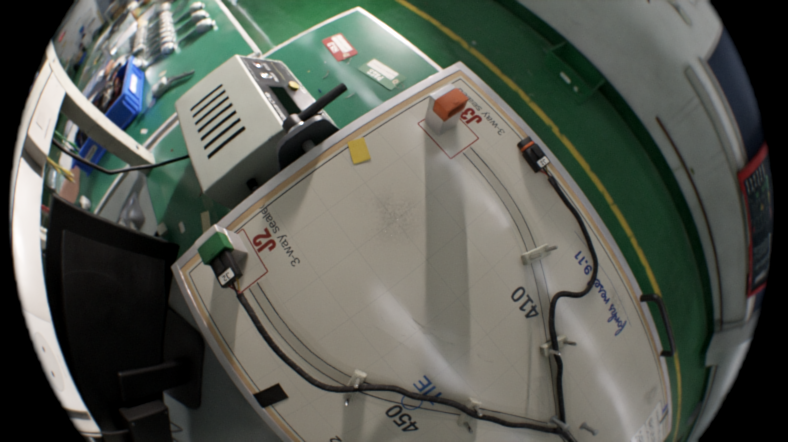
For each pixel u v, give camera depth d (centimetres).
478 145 30.7
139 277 26.2
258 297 26.0
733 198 60.7
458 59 153.4
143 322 25.4
